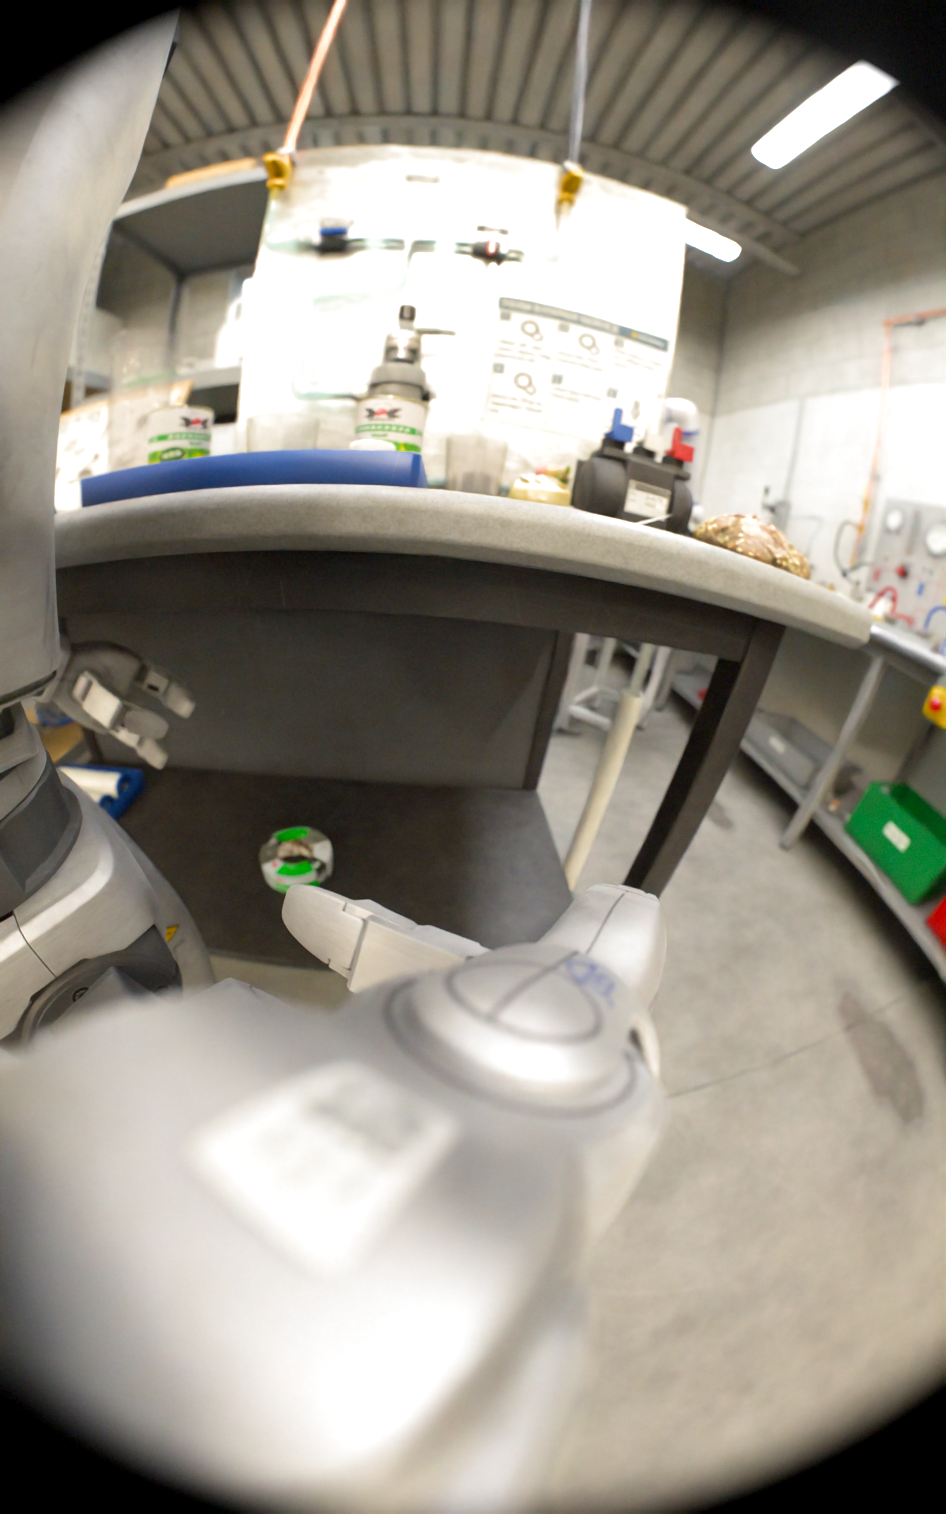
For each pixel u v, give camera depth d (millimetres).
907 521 1011
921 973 783
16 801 99
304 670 895
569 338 399
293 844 783
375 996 60
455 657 905
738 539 263
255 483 212
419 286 351
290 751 1003
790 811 1580
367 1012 54
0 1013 76
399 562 275
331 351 395
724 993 833
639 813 1470
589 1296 295
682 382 2247
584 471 346
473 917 725
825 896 1122
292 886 150
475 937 688
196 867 721
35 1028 90
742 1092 605
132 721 291
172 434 294
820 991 804
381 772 1053
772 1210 366
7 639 67
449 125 672
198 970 340
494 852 879
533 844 914
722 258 1428
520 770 1076
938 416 740
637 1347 196
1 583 58
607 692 2172
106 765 938
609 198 255
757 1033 726
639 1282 305
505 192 259
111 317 1431
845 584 1539
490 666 921
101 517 171
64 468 501
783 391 1628
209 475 205
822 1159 424
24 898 98
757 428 1953
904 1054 574
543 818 998
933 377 669
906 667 836
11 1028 79
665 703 2529
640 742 1986
